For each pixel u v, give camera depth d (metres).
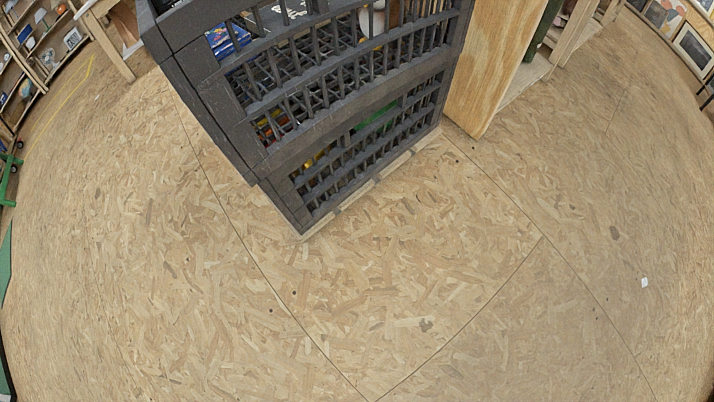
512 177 0.688
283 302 0.573
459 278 0.591
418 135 0.583
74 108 0.937
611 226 0.629
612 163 0.717
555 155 0.719
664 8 1.208
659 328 0.481
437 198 0.665
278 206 0.391
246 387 0.491
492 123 0.757
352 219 0.646
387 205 0.659
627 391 0.420
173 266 0.596
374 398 0.491
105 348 0.478
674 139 0.803
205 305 0.562
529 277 0.586
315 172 0.398
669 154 0.757
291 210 0.430
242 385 0.492
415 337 0.544
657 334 0.475
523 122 0.764
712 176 0.729
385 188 0.675
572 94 0.837
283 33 0.186
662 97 0.943
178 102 0.824
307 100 0.283
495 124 0.756
